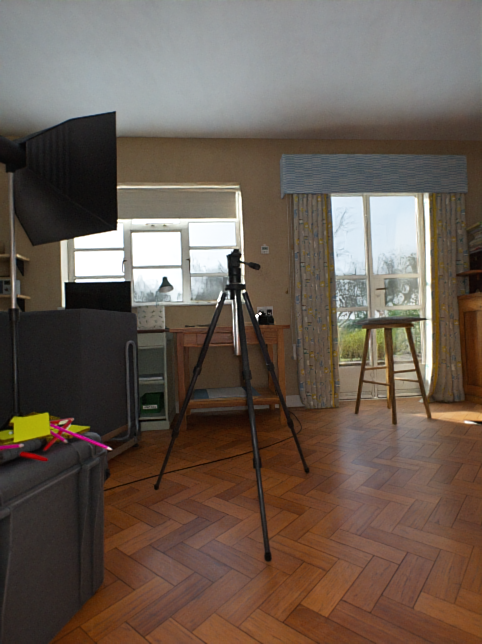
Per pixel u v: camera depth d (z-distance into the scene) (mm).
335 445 2167
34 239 1776
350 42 2271
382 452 2015
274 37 2211
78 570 908
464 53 2398
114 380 2040
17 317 1430
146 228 3405
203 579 1025
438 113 3065
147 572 1064
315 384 3222
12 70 2402
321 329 3233
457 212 3390
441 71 2560
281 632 835
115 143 1624
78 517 912
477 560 1064
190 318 3261
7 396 1852
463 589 949
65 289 3023
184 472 1828
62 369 1787
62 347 1789
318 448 2123
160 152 3273
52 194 1513
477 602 903
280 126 3173
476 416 2727
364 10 2046
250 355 3300
